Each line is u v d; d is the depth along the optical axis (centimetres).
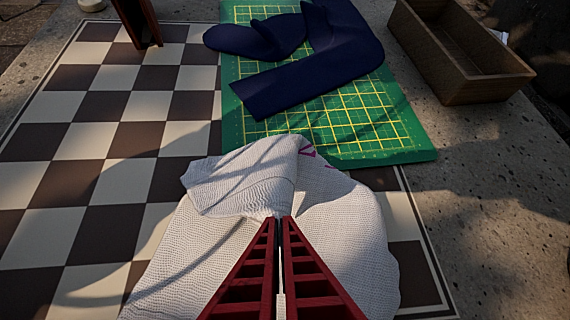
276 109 27.3
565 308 18.9
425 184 24.1
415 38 33.7
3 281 17.2
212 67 31.3
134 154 23.5
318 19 36.8
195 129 25.7
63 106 26.1
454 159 26.0
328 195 21.4
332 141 25.8
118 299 17.1
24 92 26.8
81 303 16.9
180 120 26.2
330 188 21.6
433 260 20.1
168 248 18.9
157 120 26.0
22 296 16.8
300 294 6.0
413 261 20.0
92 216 20.1
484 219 22.5
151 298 17.1
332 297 5.3
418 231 21.4
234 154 22.0
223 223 19.9
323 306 5.1
